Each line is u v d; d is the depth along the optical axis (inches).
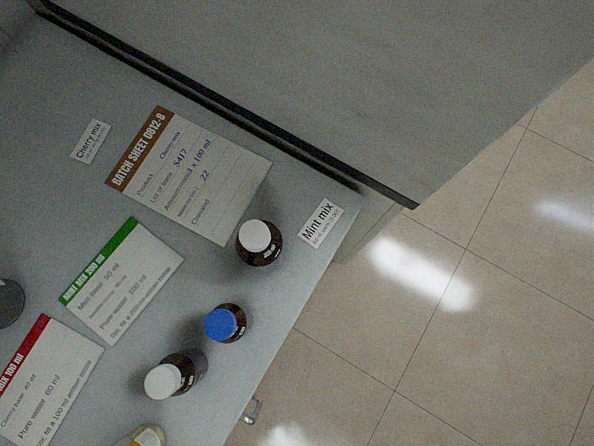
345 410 50.24
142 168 21.43
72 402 18.56
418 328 52.62
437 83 11.50
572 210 56.40
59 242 20.55
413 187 18.60
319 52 13.28
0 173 21.52
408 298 53.59
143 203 20.94
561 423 49.64
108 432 18.31
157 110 22.28
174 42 18.83
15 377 18.83
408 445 49.19
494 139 12.34
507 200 56.86
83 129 22.12
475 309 53.15
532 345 51.96
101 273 20.01
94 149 21.75
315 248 20.35
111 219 20.82
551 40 8.43
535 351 51.77
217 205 20.88
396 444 49.23
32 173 21.50
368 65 12.48
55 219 20.85
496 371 51.21
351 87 14.08
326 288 54.02
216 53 17.46
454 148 13.94
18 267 20.24
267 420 50.03
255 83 17.99
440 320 52.84
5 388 18.71
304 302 19.70
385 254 55.10
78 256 20.36
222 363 19.01
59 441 18.24
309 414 50.16
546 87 9.56
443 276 54.28
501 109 11.02
